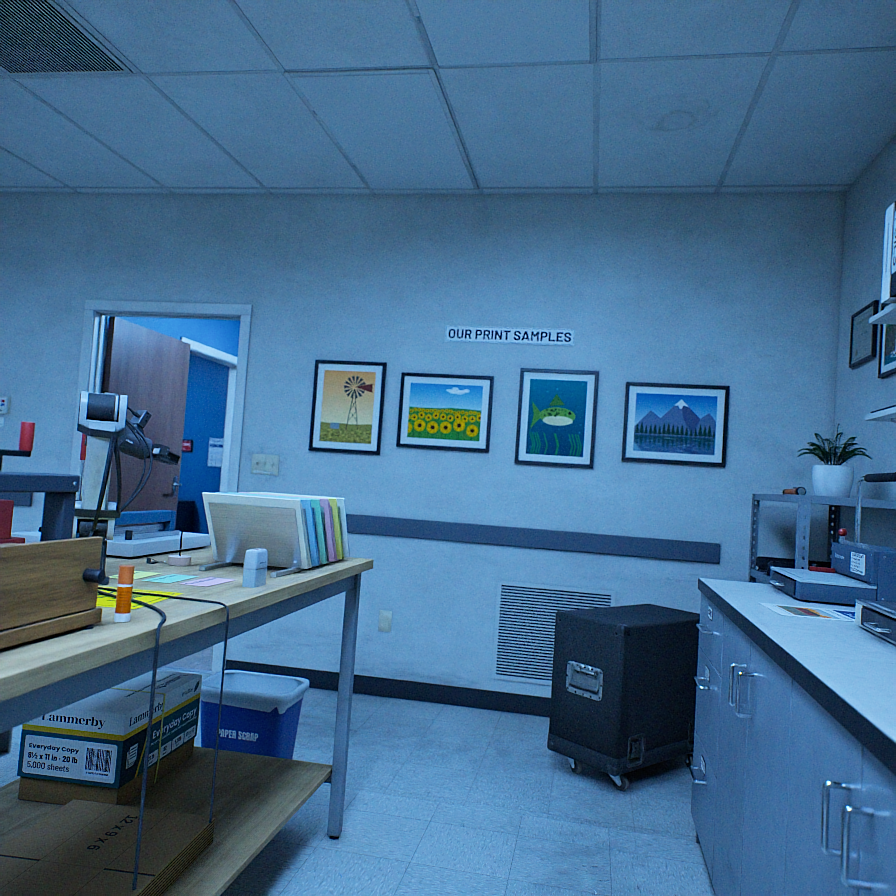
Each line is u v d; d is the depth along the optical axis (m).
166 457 2.076
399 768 3.220
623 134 3.476
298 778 2.481
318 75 3.121
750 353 3.993
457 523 4.202
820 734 1.322
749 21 2.610
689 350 4.049
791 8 2.526
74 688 1.202
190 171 4.276
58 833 1.897
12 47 3.101
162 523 2.664
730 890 2.001
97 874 1.723
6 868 1.728
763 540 3.930
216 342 6.384
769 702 1.688
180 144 3.925
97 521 1.728
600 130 3.452
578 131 3.475
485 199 4.296
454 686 4.169
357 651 4.282
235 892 2.215
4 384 4.783
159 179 4.433
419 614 4.231
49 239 4.784
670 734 3.303
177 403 5.574
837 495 3.106
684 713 3.370
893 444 3.110
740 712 1.987
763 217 4.020
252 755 2.652
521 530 4.136
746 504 3.955
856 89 2.991
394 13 2.693
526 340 4.205
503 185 4.156
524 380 4.187
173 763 2.480
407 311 4.341
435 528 4.222
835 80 2.937
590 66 2.941
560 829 2.757
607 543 4.051
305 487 4.392
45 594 1.195
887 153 3.397
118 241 4.697
